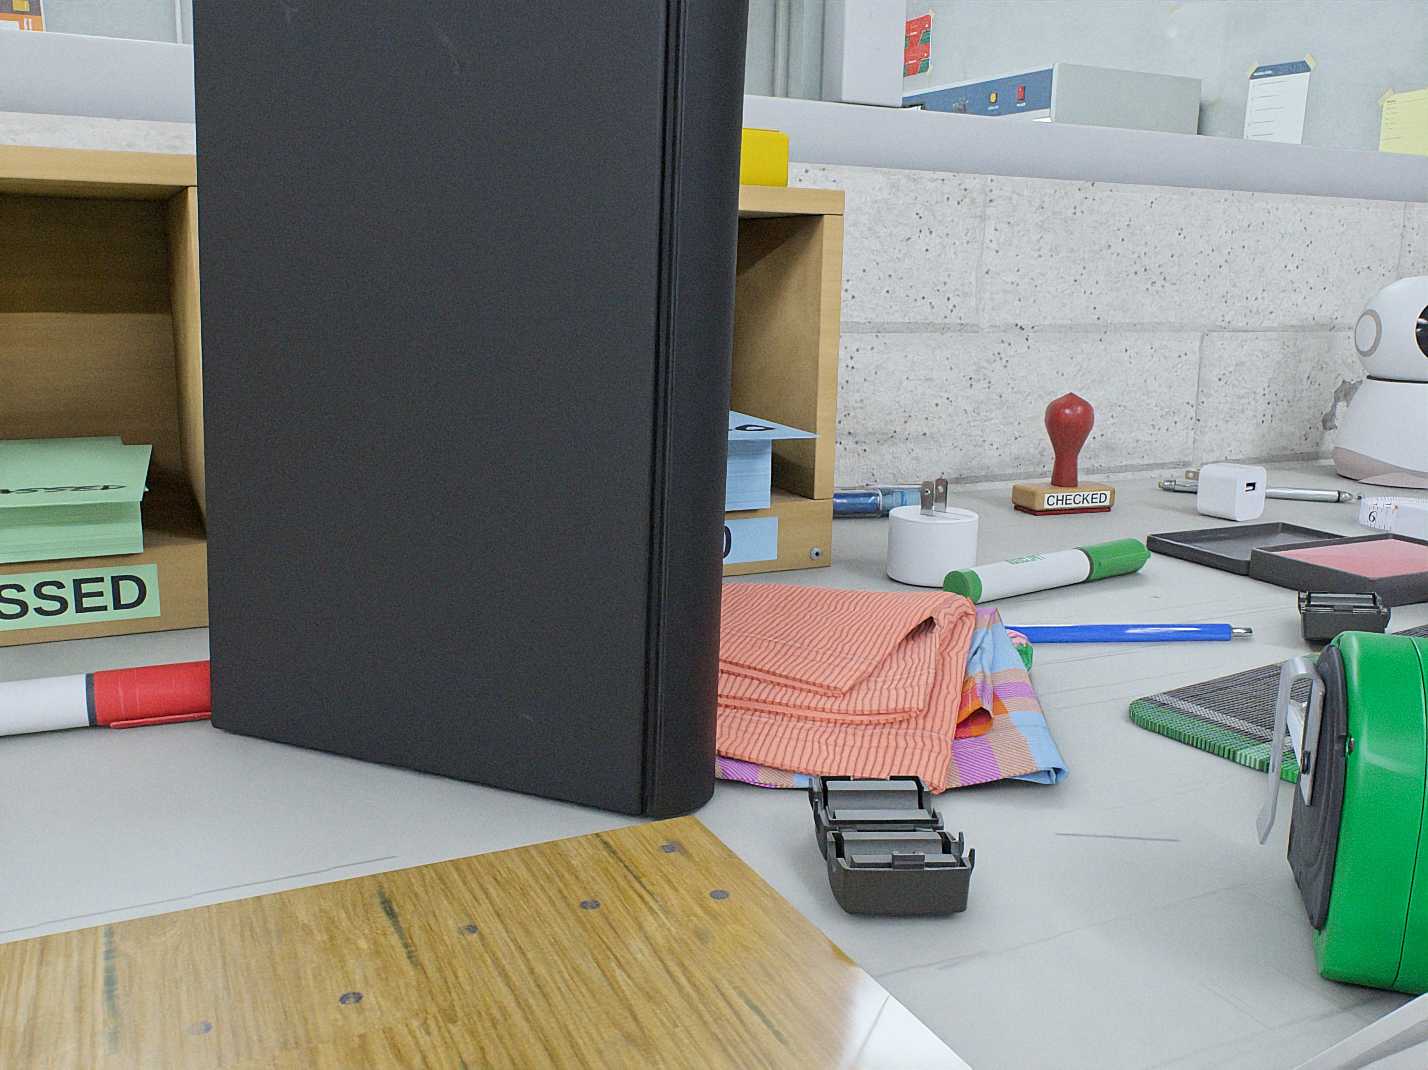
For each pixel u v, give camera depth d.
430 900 0.303
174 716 0.415
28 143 0.632
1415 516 0.756
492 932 0.289
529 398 0.345
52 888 0.307
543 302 0.339
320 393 0.373
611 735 0.349
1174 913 0.306
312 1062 0.240
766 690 0.405
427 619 0.369
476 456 0.354
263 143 0.369
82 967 0.271
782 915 0.299
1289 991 0.274
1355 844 0.260
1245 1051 0.252
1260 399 1.052
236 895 0.306
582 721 0.352
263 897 0.302
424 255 0.352
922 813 0.330
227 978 0.268
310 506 0.380
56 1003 0.258
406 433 0.363
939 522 0.612
